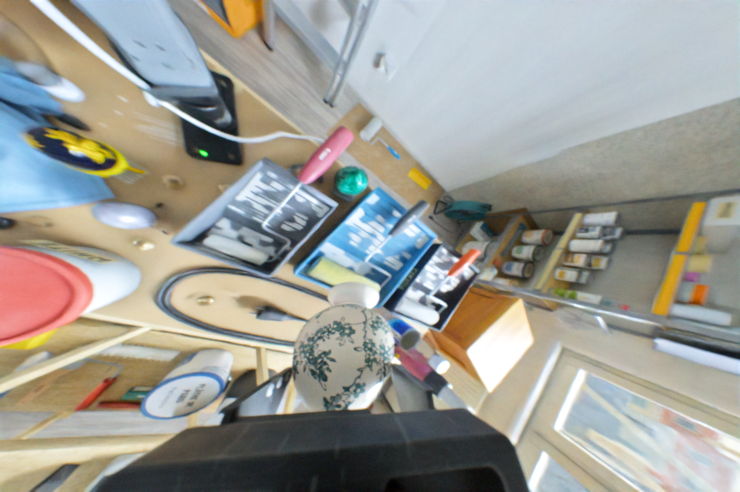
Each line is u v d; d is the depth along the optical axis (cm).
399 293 47.2
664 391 76.3
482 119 94.2
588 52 60.4
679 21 49.2
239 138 29.2
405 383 10.2
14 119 20.6
